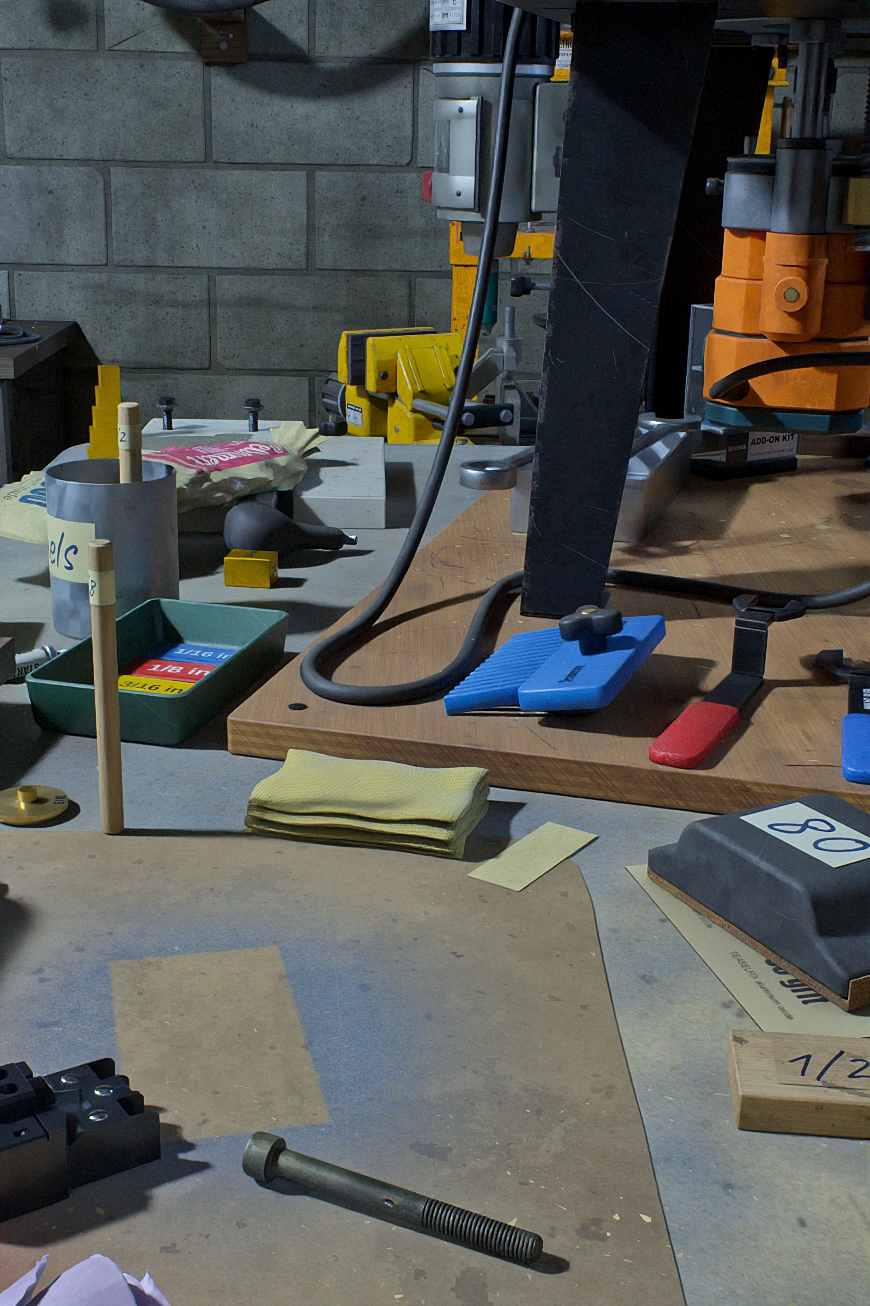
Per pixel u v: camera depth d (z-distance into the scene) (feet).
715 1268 1.417
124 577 3.023
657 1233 1.457
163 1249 1.423
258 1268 1.402
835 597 3.085
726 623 3.037
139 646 2.961
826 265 3.449
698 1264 1.421
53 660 2.668
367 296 10.860
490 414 5.273
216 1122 1.604
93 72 10.418
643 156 2.853
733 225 3.462
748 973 1.907
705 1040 1.770
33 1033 1.753
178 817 2.304
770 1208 1.497
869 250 3.464
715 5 2.780
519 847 2.223
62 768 2.468
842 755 2.380
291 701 2.588
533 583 3.037
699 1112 1.640
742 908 1.954
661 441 4.254
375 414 5.783
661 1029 1.789
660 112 2.833
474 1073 1.696
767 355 3.506
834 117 10.532
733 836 1.980
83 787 2.400
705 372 3.616
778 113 10.521
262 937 1.968
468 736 2.456
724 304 3.551
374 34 10.359
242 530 3.550
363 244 10.759
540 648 2.729
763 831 1.996
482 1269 1.407
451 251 8.926
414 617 3.038
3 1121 1.470
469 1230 1.423
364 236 10.743
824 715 2.571
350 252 10.774
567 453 2.978
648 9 2.808
